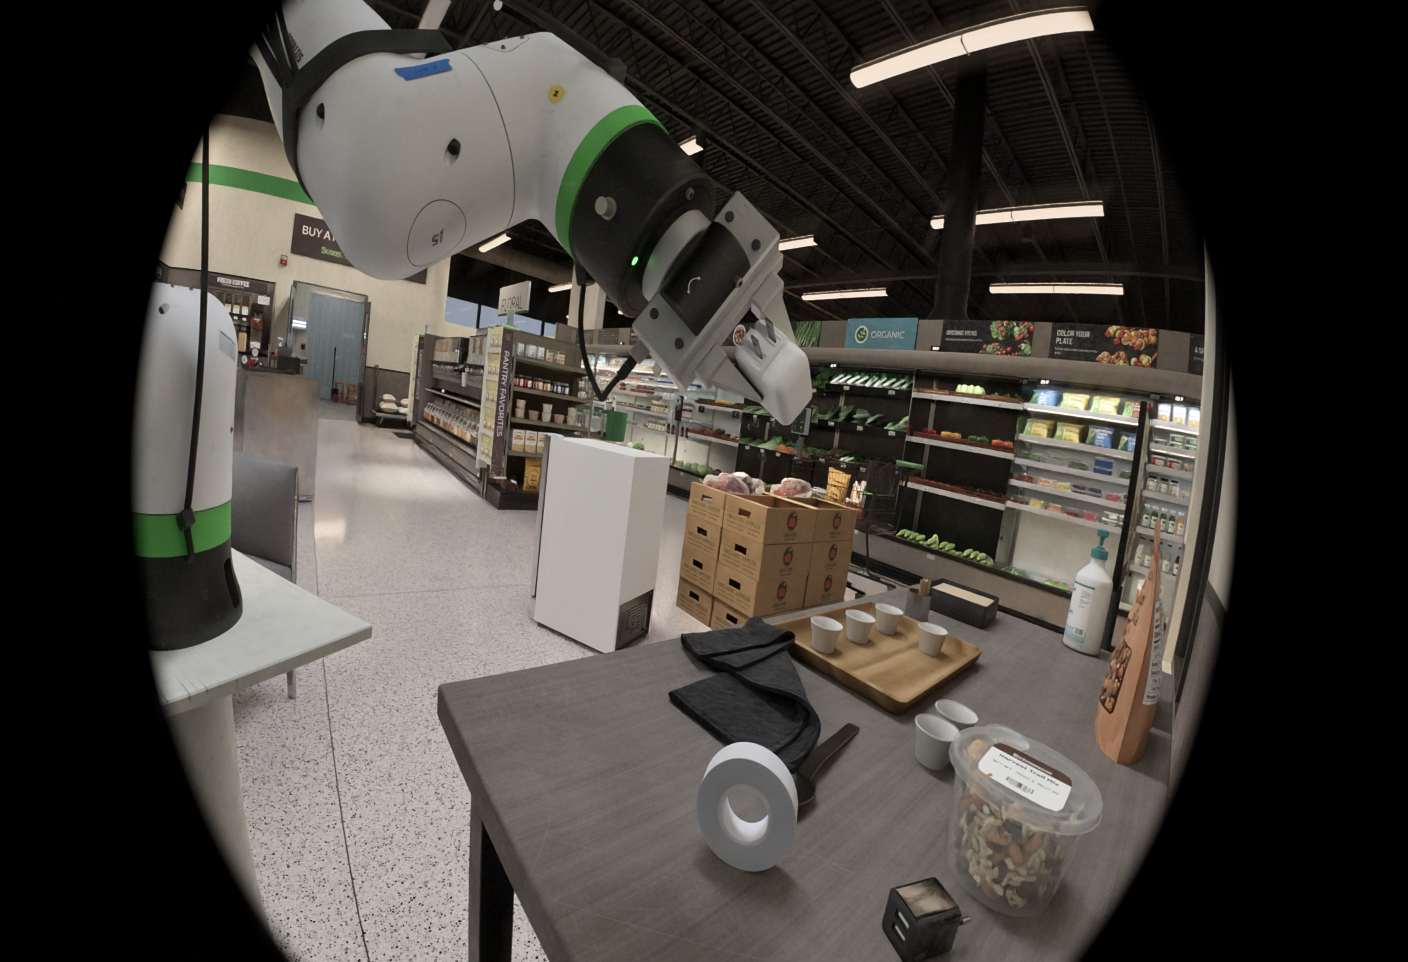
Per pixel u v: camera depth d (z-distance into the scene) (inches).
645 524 100.27
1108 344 150.65
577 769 15.92
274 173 306.39
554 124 12.30
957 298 235.31
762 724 19.74
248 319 301.34
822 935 11.45
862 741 20.28
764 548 108.66
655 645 25.67
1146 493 138.87
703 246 12.03
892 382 218.36
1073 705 25.92
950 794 17.46
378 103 9.93
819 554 123.81
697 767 17.13
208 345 14.05
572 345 224.72
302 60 9.92
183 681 12.13
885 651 29.48
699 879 12.65
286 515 61.34
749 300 13.05
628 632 101.54
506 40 12.44
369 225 10.28
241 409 133.44
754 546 110.30
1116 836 15.15
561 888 11.62
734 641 26.06
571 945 10.26
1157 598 19.89
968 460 202.82
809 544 120.17
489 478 206.22
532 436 200.76
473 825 18.75
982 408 198.87
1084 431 168.95
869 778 17.92
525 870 11.96
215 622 14.84
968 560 172.42
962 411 205.35
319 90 9.84
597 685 21.05
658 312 12.70
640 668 23.12
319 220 331.48
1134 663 20.19
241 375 133.49
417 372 313.84
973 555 179.44
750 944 11.01
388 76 10.21
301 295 479.27
